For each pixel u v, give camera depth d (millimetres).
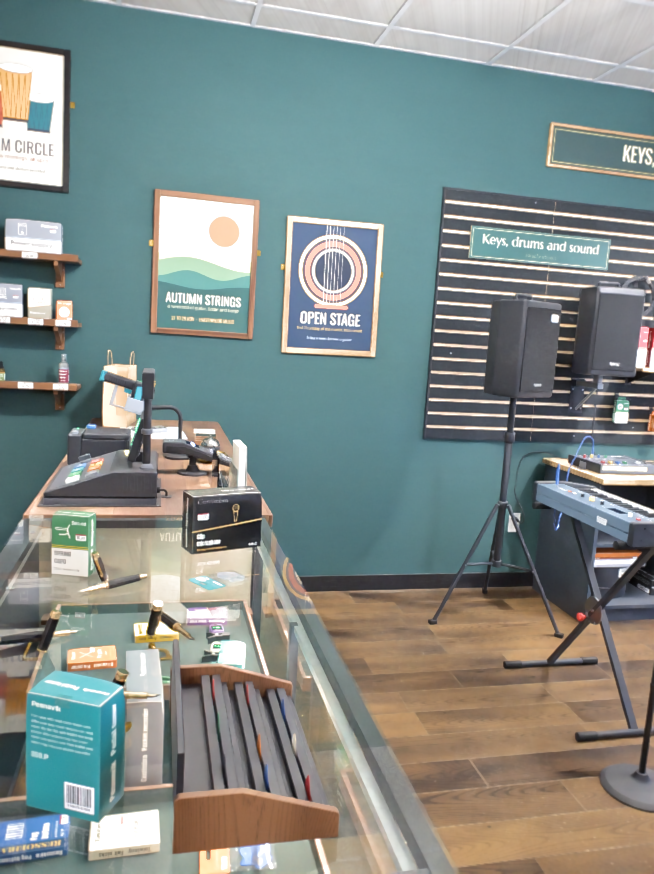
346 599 3922
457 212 3831
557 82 3858
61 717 694
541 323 3446
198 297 3607
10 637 1059
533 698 2947
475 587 4236
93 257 3474
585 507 2771
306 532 3954
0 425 3504
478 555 4221
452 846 2054
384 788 814
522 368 3411
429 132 3745
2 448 3523
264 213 3623
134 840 998
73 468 2055
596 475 3693
